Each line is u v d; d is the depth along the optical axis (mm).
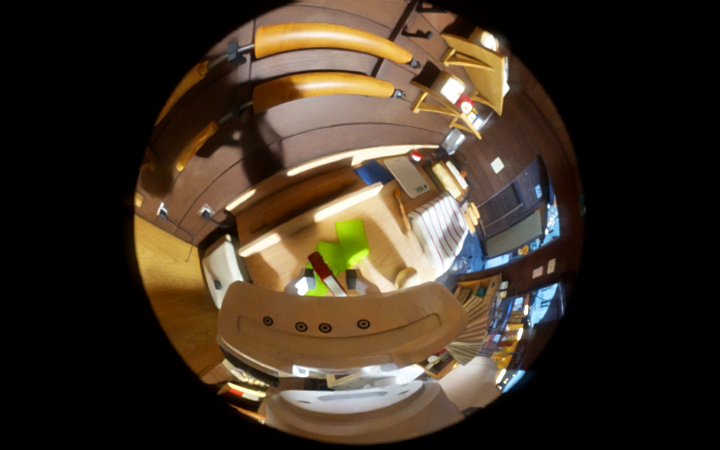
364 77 115
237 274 260
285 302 66
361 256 369
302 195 370
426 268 444
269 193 379
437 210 480
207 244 249
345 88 126
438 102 300
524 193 527
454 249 438
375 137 450
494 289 581
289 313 59
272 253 319
